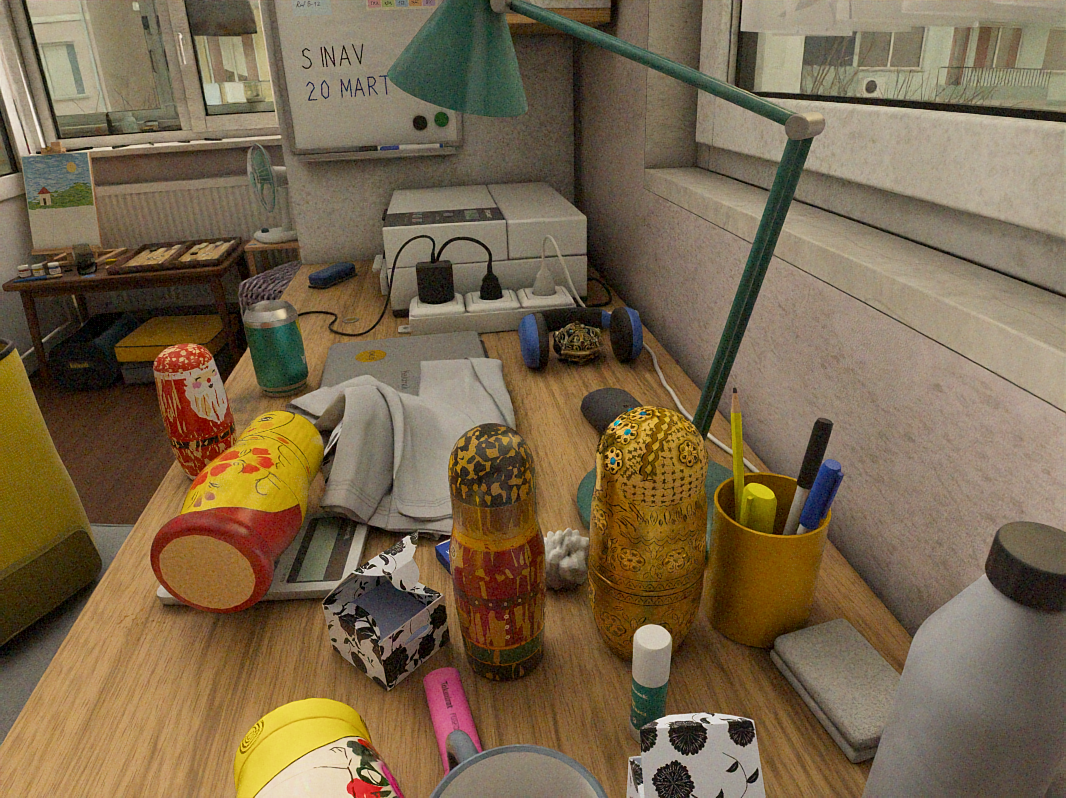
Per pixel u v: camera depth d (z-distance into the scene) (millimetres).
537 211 1161
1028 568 229
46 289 2650
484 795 307
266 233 3008
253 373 940
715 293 815
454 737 322
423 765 394
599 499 422
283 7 1270
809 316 605
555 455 717
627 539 409
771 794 371
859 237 597
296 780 290
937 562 462
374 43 1322
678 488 394
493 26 549
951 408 437
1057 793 368
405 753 402
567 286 1159
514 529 400
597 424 750
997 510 404
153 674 459
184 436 651
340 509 573
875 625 484
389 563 431
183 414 641
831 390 581
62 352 2656
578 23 508
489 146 1449
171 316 3057
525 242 1115
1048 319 396
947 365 437
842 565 545
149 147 2979
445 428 712
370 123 1385
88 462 2209
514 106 581
